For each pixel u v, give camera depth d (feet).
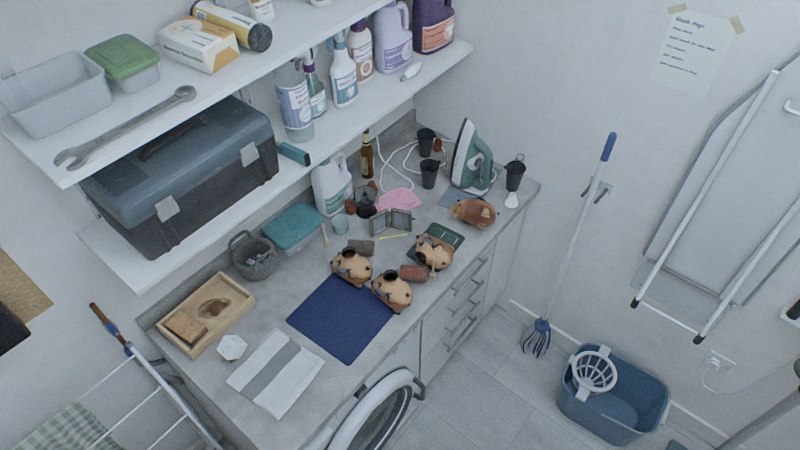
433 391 7.708
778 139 4.144
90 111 3.285
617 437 6.866
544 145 6.000
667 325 6.406
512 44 5.475
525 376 7.837
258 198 4.256
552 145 5.923
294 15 4.063
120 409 5.470
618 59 4.814
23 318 4.040
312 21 3.996
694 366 6.518
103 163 3.010
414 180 6.465
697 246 5.230
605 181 5.733
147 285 3.723
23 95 3.299
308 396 4.661
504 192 6.301
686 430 7.273
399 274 5.526
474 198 5.847
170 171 3.627
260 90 4.858
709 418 6.907
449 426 7.364
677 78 4.562
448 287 5.460
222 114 4.037
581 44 4.966
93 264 4.353
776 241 4.656
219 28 3.557
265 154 4.171
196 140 3.844
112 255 3.890
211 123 3.975
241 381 4.749
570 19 4.891
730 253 5.031
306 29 3.917
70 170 2.911
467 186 6.260
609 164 5.566
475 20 5.603
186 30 3.547
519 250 7.448
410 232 5.908
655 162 5.192
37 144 3.079
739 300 5.281
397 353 5.618
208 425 6.971
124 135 3.121
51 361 4.495
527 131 6.043
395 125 6.880
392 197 6.180
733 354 5.991
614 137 4.967
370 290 5.382
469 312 6.668
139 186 3.533
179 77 3.520
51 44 3.319
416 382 6.044
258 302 5.325
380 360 4.905
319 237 5.882
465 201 5.820
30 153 3.026
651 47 4.554
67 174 2.902
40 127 3.186
